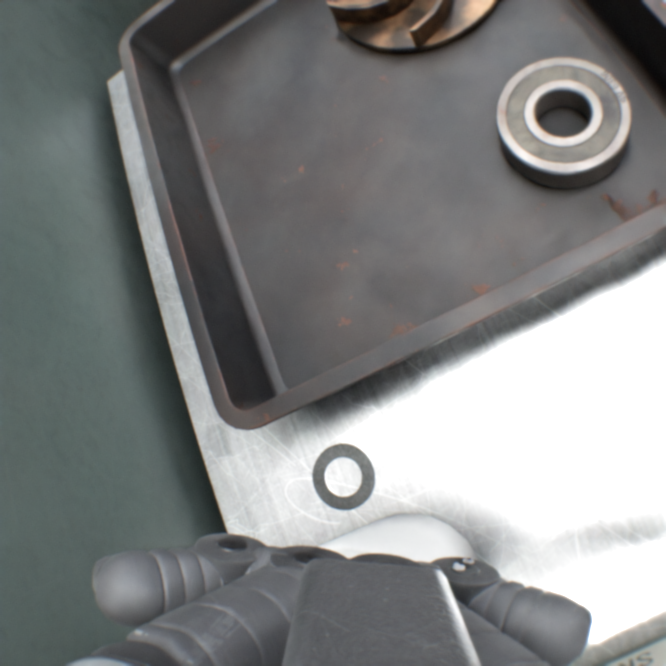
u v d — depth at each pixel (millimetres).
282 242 334
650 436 239
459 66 307
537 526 254
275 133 350
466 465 273
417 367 291
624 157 262
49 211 318
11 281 265
